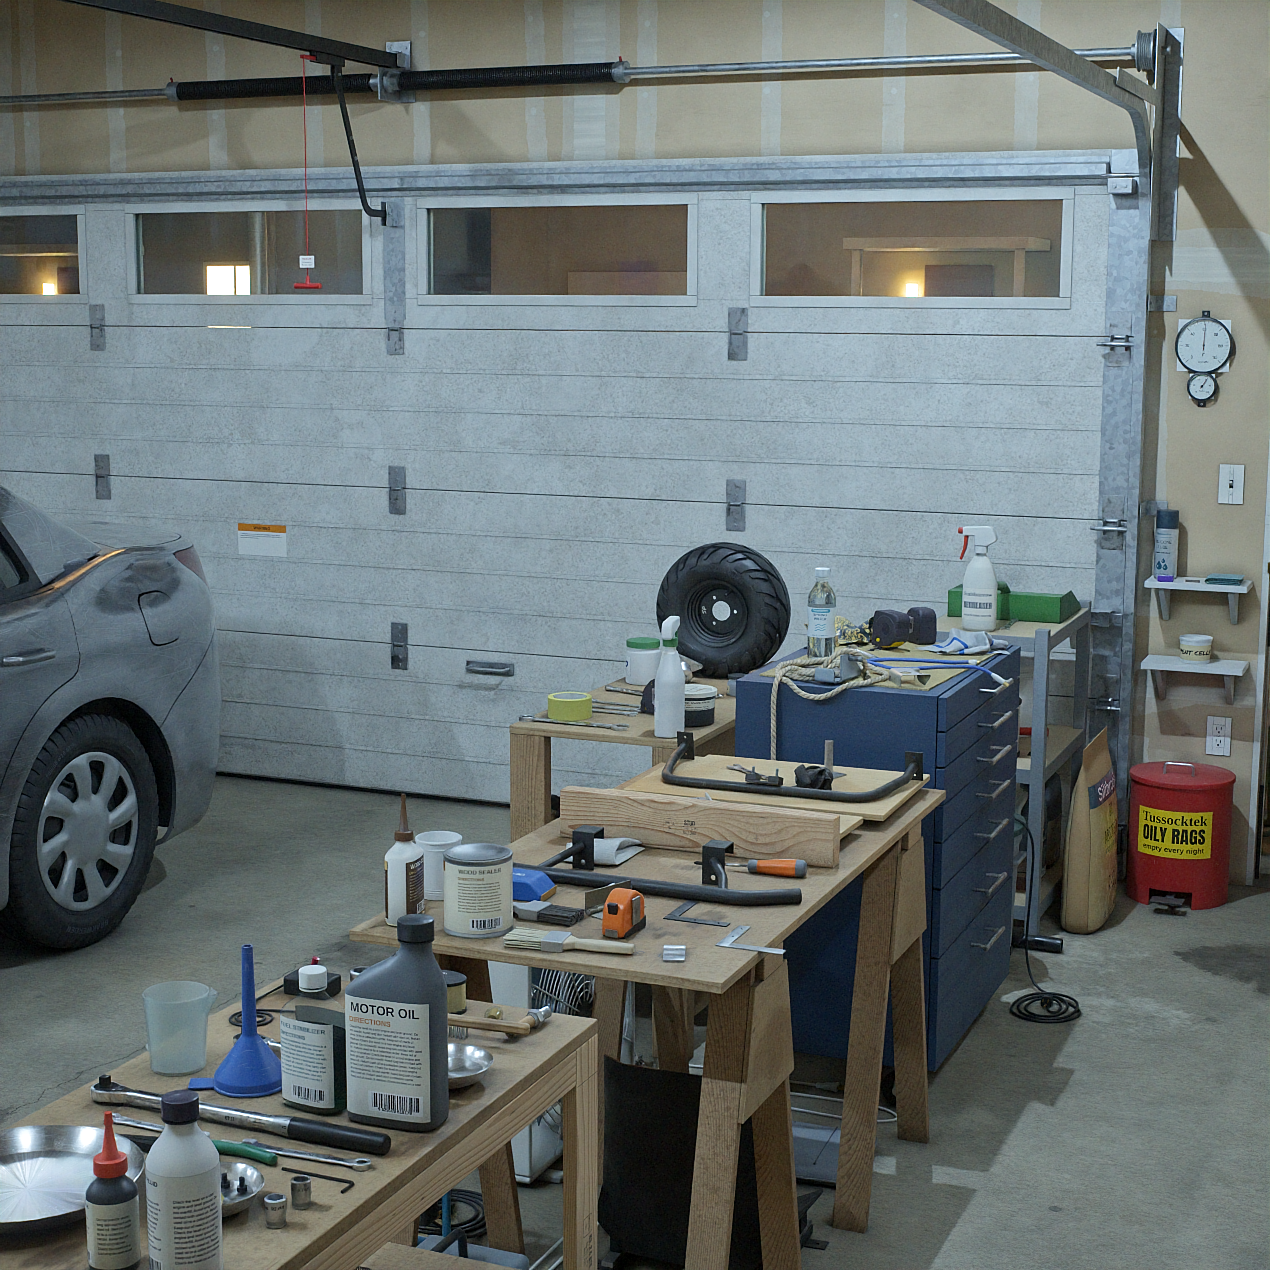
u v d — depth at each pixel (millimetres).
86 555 5588
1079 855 5569
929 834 4233
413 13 6737
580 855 3518
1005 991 5147
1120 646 6080
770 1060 3178
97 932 5470
